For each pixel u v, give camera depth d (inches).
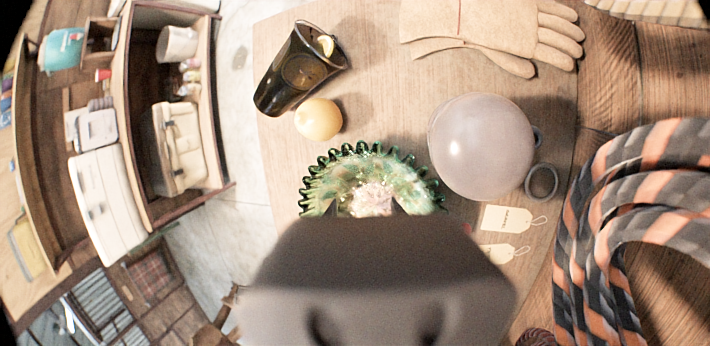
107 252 21.45
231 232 69.78
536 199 10.70
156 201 47.79
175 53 35.04
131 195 28.83
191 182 47.03
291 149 14.43
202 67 42.11
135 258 76.25
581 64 6.95
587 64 6.42
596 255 2.20
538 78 8.64
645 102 3.04
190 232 82.44
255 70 13.05
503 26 7.00
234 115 52.02
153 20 28.10
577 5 5.16
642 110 3.42
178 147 42.00
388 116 11.97
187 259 96.28
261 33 11.91
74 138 17.09
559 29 5.98
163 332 85.16
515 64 8.29
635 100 3.61
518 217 11.67
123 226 26.38
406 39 9.08
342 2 10.03
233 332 60.86
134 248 57.45
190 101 47.03
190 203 43.96
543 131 9.57
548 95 8.76
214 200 66.85
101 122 20.32
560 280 3.30
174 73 45.70
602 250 2.09
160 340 80.30
